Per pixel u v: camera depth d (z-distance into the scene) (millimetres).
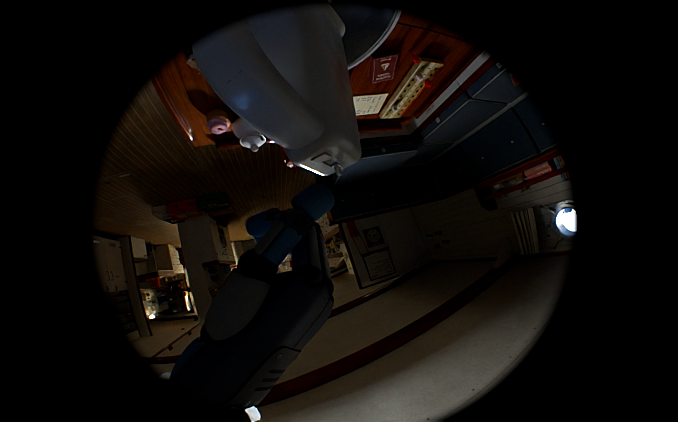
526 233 1529
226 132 620
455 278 2059
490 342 969
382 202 2143
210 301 3006
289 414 919
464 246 2337
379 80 544
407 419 692
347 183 2059
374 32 264
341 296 3179
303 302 90
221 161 1997
